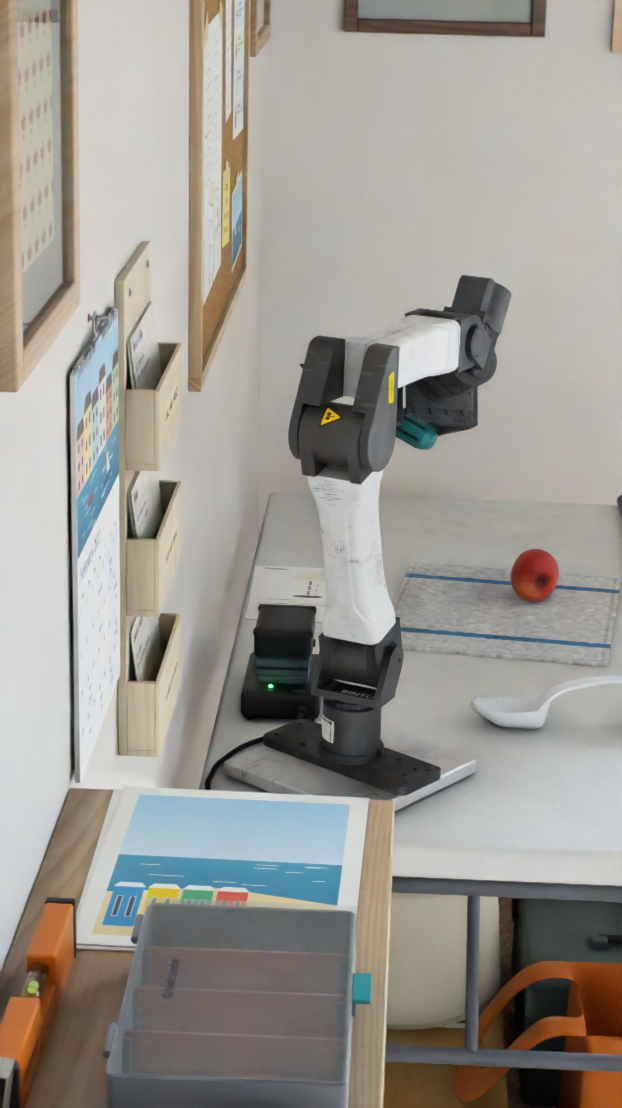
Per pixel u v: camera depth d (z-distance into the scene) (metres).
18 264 1.268
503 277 3.479
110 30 1.726
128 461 1.843
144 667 1.964
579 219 3.445
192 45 2.305
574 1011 2.994
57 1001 1.342
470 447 3.567
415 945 3.080
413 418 2.655
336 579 2.307
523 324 3.501
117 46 1.768
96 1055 1.298
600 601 2.944
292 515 3.284
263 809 1.614
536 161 3.421
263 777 2.354
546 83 3.383
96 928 1.438
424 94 3.398
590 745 2.500
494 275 3.479
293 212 3.464
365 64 3.388
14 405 1.368
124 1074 1.205
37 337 1.341
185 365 2.383
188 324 2.397
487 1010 3.028
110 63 1.732
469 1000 2.422
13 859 1.423
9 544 1.368
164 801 1.623
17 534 1.395
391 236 3.468
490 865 2.252
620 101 3.386
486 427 3.556
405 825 2.294
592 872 2.249
